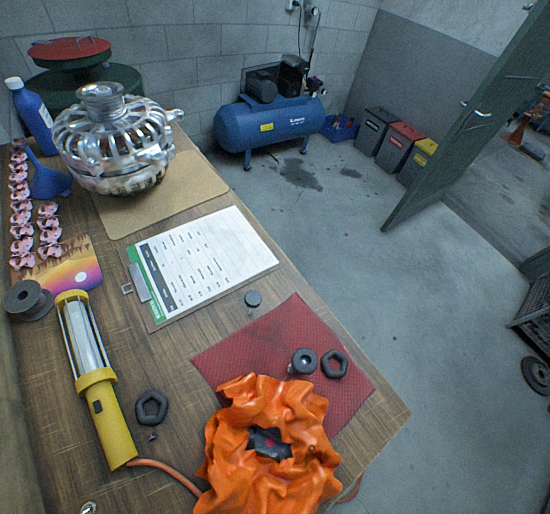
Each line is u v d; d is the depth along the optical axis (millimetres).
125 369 411
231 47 1627
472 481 1061
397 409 436
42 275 476
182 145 796
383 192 2270
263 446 361
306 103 2001
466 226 2207
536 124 4845
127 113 522
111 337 437
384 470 1060
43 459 318
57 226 545
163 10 1246
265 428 369
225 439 339
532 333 1490
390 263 1791
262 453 347
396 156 2303
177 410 390
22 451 303
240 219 639
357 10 1911
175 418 383
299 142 2538
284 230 1815
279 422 363
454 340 1505
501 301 1751
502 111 1405
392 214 1802
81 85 1012
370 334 1457
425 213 2203
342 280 1646
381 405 438
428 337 1494
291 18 1685
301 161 2339
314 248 1763
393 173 2468
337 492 329
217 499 276
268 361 459
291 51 1905
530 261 1914
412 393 1285
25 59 1057
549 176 3374
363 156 2585
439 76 1885
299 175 2208
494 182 2848
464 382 1353
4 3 881
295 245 1753
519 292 1836
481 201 2520
